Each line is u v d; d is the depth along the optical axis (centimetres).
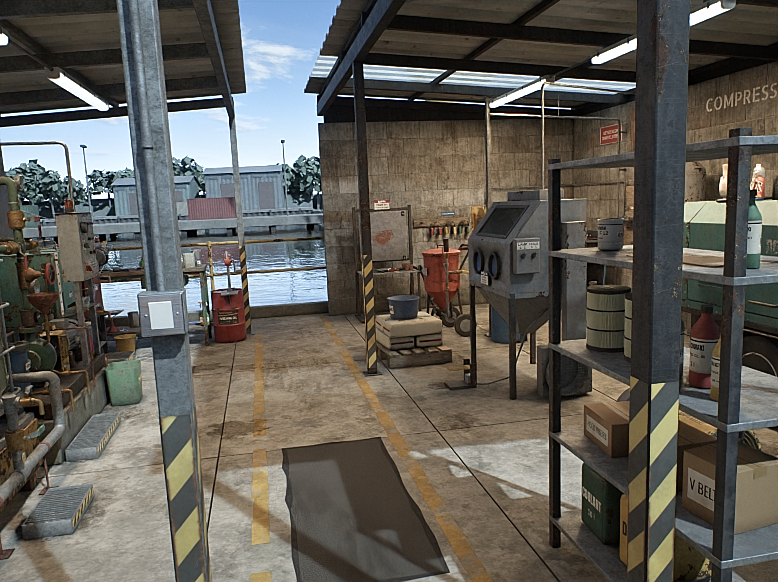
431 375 532.7
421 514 297.6
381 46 567.3
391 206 833.0
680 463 200.3
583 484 252.8
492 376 521.8
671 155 134.9
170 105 684.2
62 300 518.3
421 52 592.9
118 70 537.4
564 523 257.5
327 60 626.5
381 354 591.9
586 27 497.7
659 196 135.7
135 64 120.9
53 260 503.7
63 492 323.7
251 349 659.7
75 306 472.1
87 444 388.3
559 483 260.5
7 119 654.4
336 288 833.7
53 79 436.6
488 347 622.6
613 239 231.4
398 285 850.4
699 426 301.4
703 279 162.0
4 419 335.6
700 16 387.0
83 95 500.2
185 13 406.7
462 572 250.2
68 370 414.9
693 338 186.6
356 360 594.5
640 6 135.3
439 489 322.6
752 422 158.9
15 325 499.7
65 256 449.1
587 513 250.9
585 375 454.9
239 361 610.4
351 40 530.2
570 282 446.6
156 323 125.8
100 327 681.3
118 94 563.3
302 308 853.4
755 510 176.6
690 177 580.7
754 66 560.2
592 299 235.5
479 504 305.0
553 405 254.8
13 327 499.6
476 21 469.8
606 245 232.6
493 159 852.2
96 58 448.1
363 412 446.3
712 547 166.4
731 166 149.9
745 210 149.9
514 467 344.9
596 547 239.0
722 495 161.2
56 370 453.3
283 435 408.4
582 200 448.2
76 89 477.4
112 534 292.0
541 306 467.1
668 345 141.4
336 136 805.6
